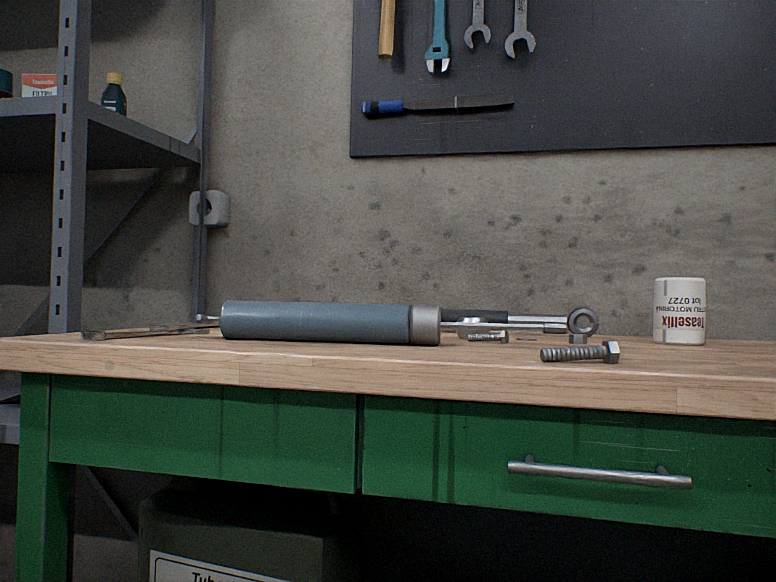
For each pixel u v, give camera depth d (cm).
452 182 139.8
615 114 130.2
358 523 96.1
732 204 125.6
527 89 134.8
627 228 130.5
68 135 107.6
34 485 80.9
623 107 129.9
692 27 126.9
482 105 135.2
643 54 129.1
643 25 129.2
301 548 86.7
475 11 135.6
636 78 129.4
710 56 126.0
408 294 141.8
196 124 152.5
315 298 147.3
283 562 87.5
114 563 159.3
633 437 63.1
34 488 80.9
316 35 148.7
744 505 60.5
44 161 149.9
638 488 62.9
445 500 67.6
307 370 68.7
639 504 62.8
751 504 60.3
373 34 143.7
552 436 65.0
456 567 137.8
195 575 92.9
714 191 126.5
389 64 142.6
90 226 163.2
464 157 139.3
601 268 131.6
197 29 156.7
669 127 127.6
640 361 70.6
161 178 158.3
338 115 146.9
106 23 163.4
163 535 95.5
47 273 166.3
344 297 145.5
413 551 140.2
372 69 143.6
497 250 137.0
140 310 159.0
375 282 143.8
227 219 151.9
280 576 87.6
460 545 137.6
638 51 129.4
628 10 130.0
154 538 96.4
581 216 132.8
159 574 95.6
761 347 100.1
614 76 130.4
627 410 60.6
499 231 137.0
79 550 161.9
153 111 159.3
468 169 139.0
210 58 150.7
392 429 69.3
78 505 162.3
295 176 149.2
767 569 122.7
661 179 129.0
